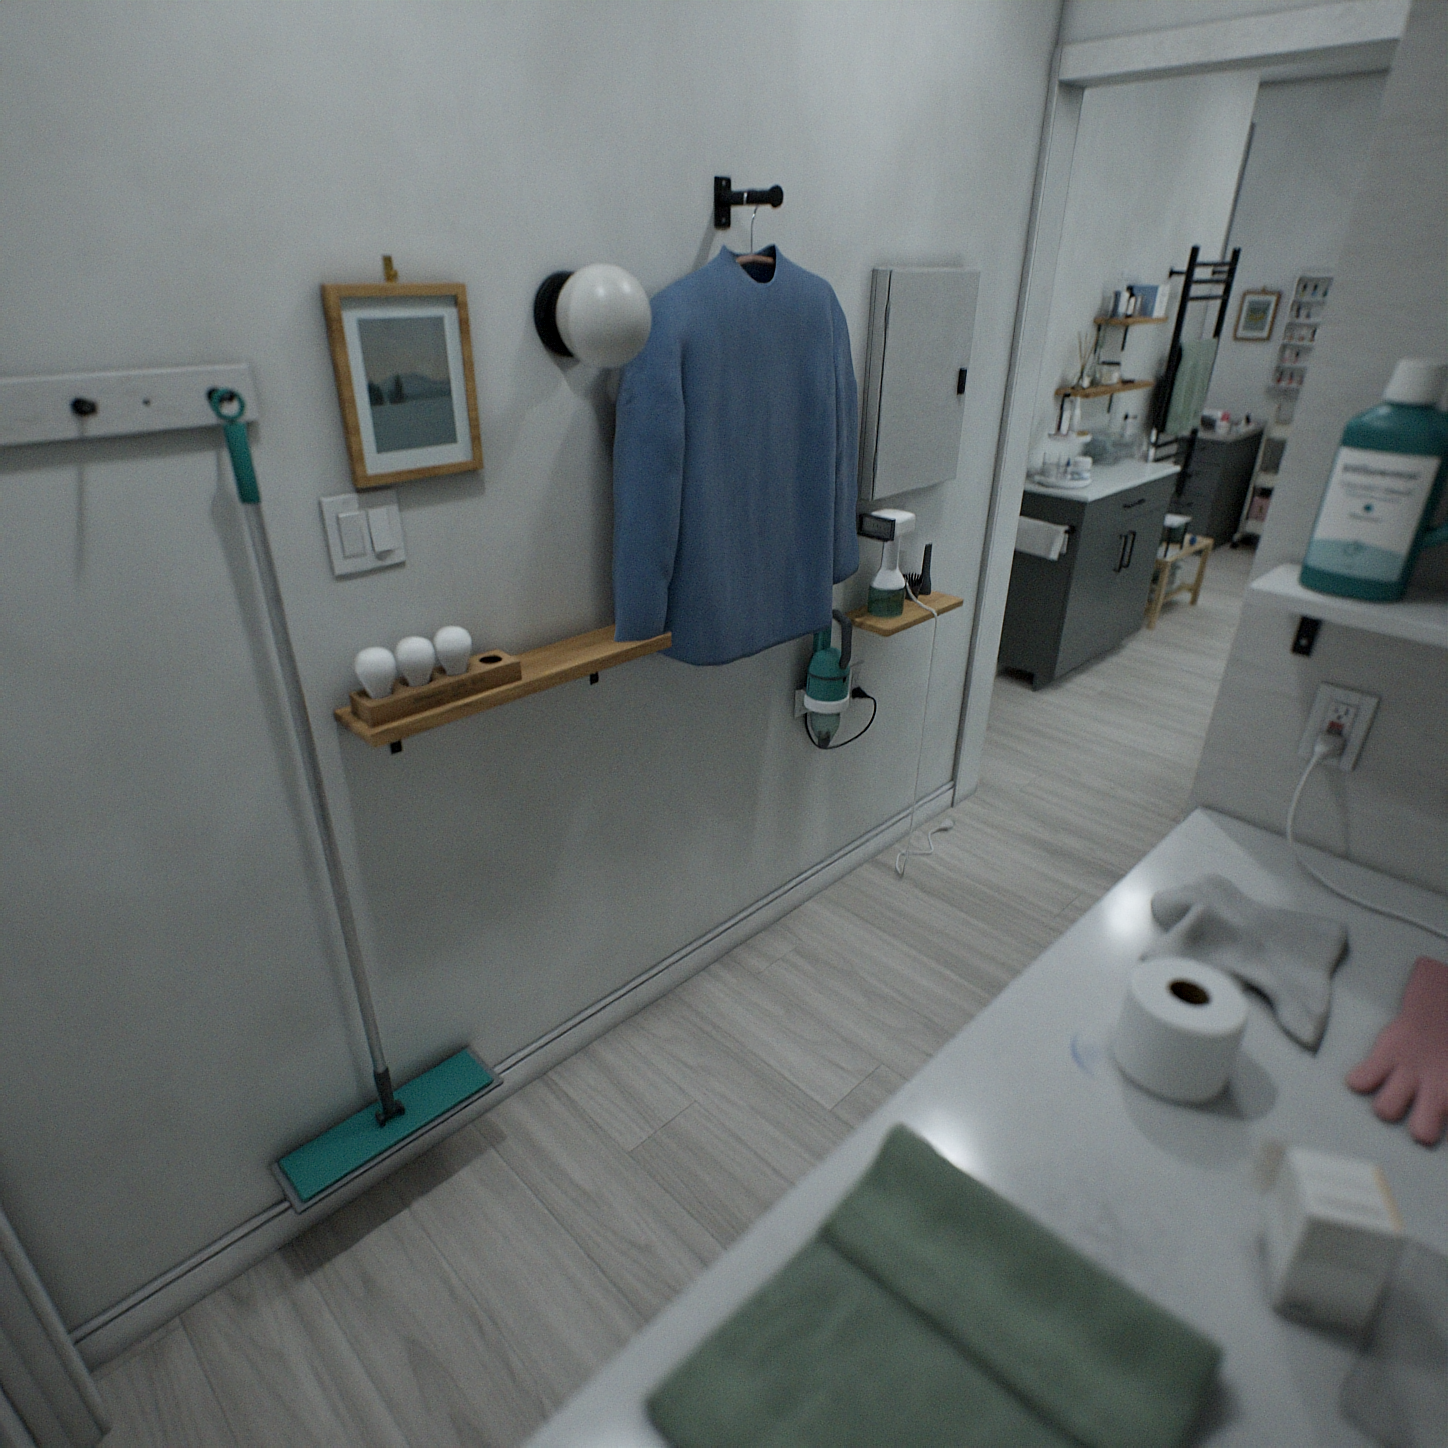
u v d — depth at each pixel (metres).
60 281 1.058
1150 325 4.192
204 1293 1.645
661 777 2.070
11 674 1.149
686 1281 1.683
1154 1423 0.664
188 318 1.156
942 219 2.119
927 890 2.734
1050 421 3.836
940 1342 0.725
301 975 1.583
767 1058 2.154
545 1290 1.666
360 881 1.604
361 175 1.240
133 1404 1.498
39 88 0.994
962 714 3.002
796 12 1.648
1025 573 3.859
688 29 1.510
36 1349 1.322
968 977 2.403
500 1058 2.003
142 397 1.136
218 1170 1.596
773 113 1.685
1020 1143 0.896
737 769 2.258
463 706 1.474
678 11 1.487
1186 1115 0.927
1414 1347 0.728
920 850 2.920
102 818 1.277
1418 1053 0.991
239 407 1.175
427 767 1.624
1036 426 3.768
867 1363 0.710
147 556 1.211
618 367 1.629
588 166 1.465
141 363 1.137
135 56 1.040
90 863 1.286
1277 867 1.310
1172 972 0.970
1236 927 1.134
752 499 1.809
